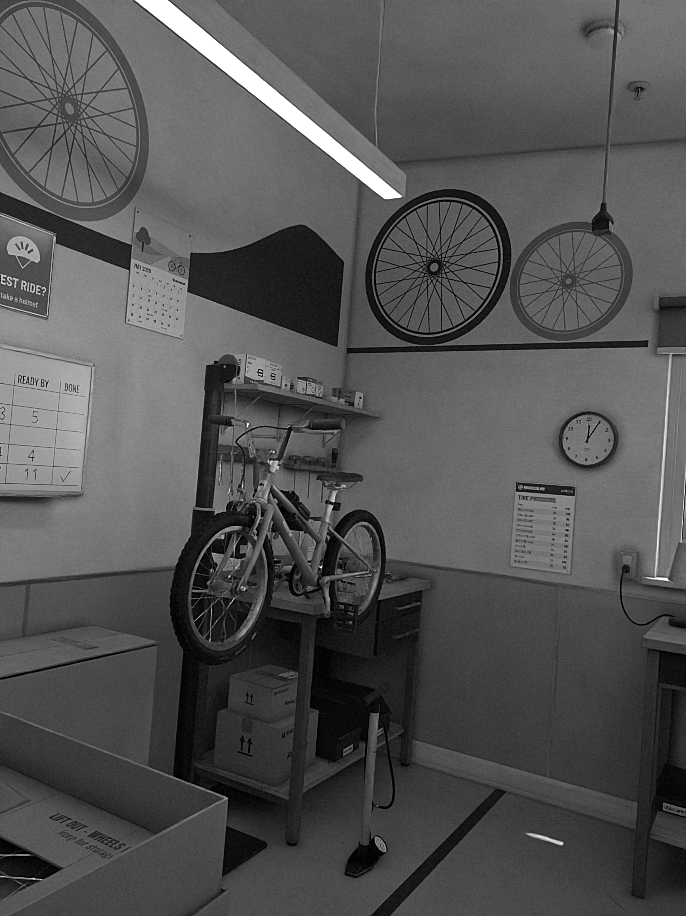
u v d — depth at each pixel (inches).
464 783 133.90
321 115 80.26
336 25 105.73
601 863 108.77
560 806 126.95
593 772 125.40
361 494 152.29
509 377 137.53
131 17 101.46
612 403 127.70
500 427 137.82
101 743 86.49
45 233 91.37
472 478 140.03
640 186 127.59
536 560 132.59
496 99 120.12
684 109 114.42
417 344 147.83
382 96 124.93
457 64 111.28
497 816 121.57
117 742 88.65
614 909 96.95
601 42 97.09
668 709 117.99
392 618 130.39
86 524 99.47
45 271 91.66
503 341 138.58
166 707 114.68
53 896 28.56
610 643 125.31
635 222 127.64
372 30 105.62
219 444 121.12
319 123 80.00
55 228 92.75
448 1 96.30
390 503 148.69
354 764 138.69
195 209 114.39
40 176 90.53
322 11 102.80
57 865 36.08
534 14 96.31
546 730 129.88
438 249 146.77
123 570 105.61
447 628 140.64
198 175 114.56
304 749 107.66
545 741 129.85
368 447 152.14
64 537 96.49
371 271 154.43
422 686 142.52
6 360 87.28
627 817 121.75
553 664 129.93
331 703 131.16
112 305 101.30
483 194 142.55
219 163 118.59
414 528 145.60
